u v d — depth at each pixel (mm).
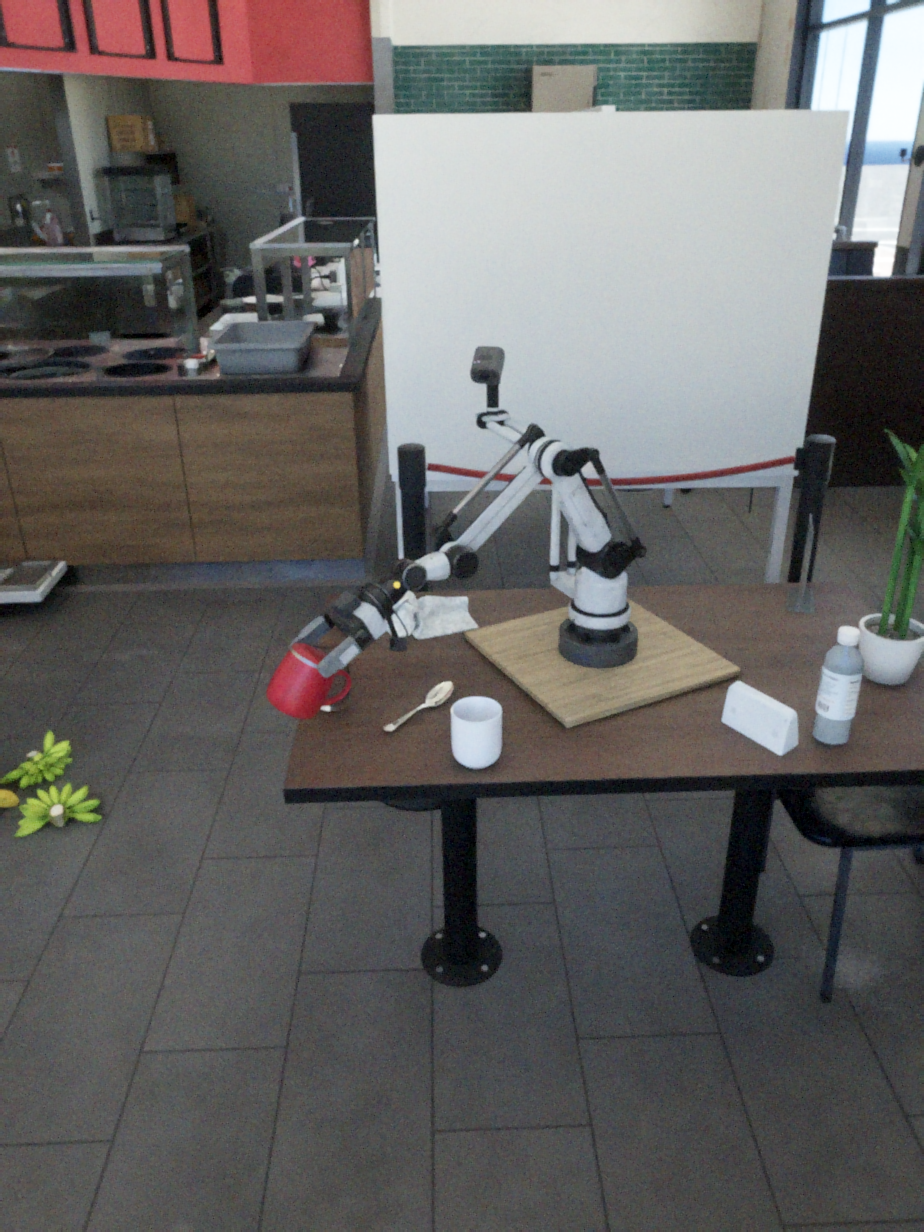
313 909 2421
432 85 8817
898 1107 1913
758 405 3030
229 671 3509
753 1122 1887
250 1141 1862
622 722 1767
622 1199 1753
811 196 2769
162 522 4052
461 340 2934
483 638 2033
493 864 2564
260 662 3567
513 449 1734
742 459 3105
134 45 6986
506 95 8873
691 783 1623
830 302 4831
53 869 2564
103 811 2784
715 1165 1809
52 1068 2014
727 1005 2141
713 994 2169
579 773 1627
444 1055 2032
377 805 2796
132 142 8987
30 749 3072
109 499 4000
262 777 2924
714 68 8838
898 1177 1785
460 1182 1785
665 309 2901
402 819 2737
